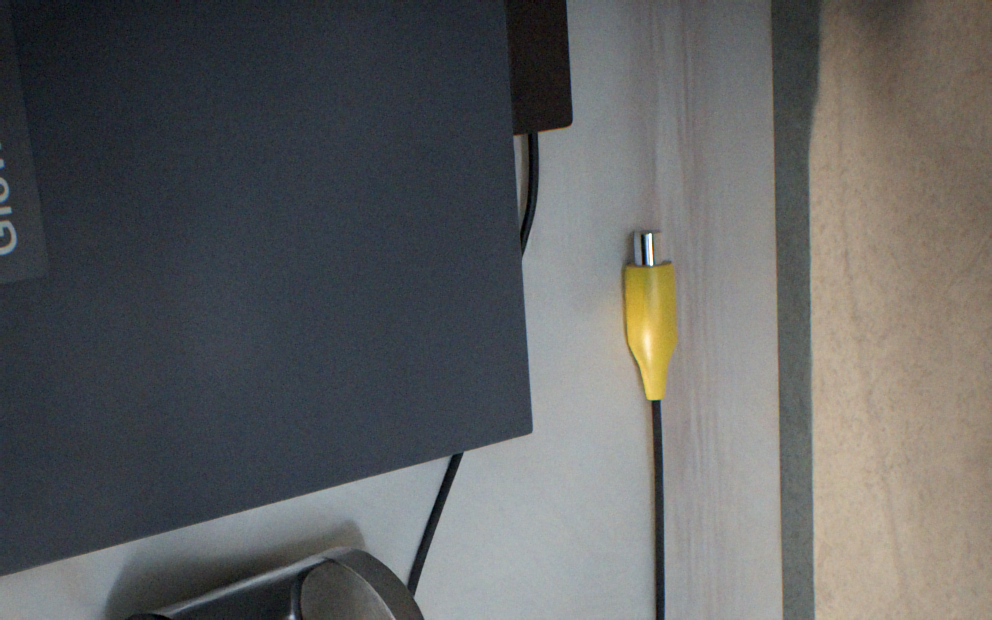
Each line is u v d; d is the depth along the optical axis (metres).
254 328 0.639
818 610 0.884
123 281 0.606
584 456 0.768
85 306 0.600
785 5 0.799
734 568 0.838
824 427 0.848
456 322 0.689
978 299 0.757
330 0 0.626
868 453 0.830
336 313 0.657
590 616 0.792
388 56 0.645
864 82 0.775
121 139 0.594
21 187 0.578
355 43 0.636
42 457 0.604
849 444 0.838
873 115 0.776
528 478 0.753
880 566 0.843
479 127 0.674
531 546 0.763
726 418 0.812
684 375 0.791
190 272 0.619
